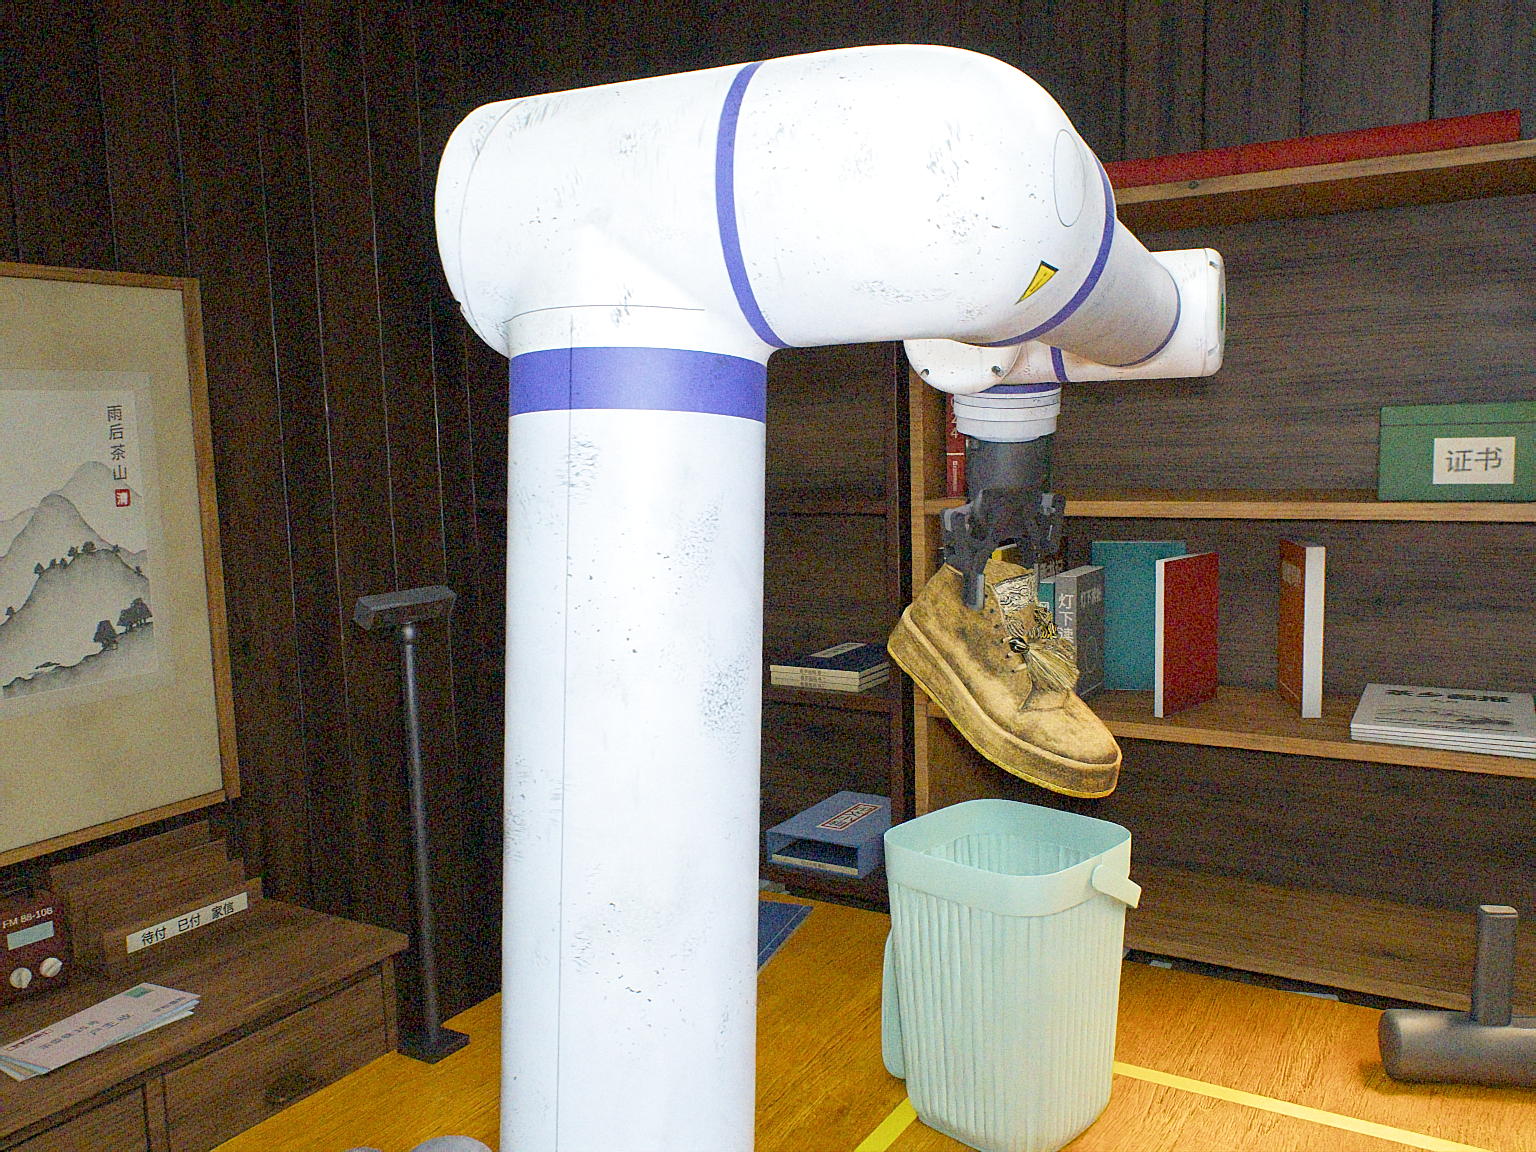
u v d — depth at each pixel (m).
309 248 2.341
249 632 2.267
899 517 1.977
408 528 2.569
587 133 0.541
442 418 2.633
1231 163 1.776
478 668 2.483
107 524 1.987
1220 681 2.052
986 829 1.427
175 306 2.069
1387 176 1.591
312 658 2.384
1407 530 1.885
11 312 1.853
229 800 2.247
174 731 2.098
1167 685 1.841
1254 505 1.700
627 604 0.539
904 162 0.484
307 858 2.393
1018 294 0.528
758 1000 1.627
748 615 0.571
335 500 2.415
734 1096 0.571
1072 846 1.367
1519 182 1.663
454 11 2.616
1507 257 1.779
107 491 1.985
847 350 2.329
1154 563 1.997
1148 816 2.139
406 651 1.458
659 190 0.523
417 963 2.637
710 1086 0.559
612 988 0.543
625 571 0.539
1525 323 1.777
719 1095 0.563
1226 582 2.028
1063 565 2.036
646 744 0.542
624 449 0.538
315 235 2.353
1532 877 1.853
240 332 2.228
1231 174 1.779
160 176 2.091
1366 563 1.919
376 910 2.540
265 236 2.265
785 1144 1.300
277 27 2.266
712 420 0.550
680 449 0.543
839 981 1.675
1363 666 1.938
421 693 2.616
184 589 2.103
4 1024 1.718
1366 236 1.867
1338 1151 1.259
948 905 1.238
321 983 1.850
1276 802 2.028
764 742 2.526
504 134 0.561
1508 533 1.818
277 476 2.303
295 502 2.338
